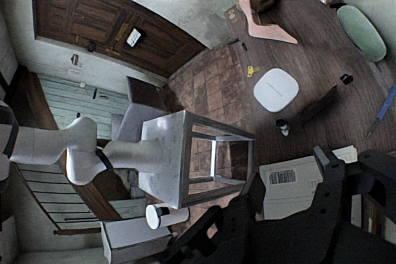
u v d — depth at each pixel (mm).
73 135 379
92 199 1724
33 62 1123
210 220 90
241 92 1292
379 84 140
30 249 1111
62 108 1640
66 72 1563
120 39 1394
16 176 1322
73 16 893
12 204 1140
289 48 288
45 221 1522
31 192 1101
